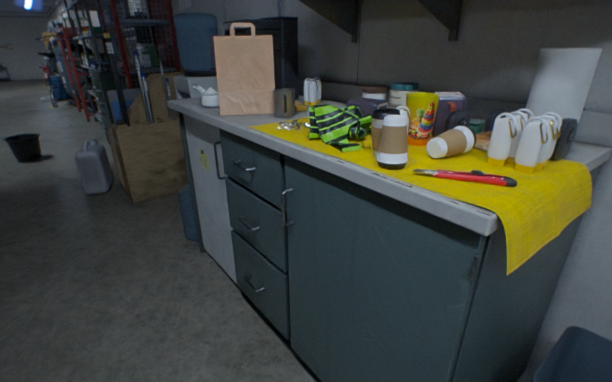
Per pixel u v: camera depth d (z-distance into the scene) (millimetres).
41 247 2180
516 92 998
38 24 13464
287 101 1231
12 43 13198
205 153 1612
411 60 1244
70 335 1509
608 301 950
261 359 1376
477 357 773
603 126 844
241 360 1373
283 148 948
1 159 3932
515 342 958
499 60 1013
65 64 6663
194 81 2160
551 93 770
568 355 962
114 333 1515
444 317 672
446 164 748
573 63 731
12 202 2827
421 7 1162
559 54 740
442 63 1154
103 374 1327
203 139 1586
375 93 1216
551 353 865
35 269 1965
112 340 1479
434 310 688
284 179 1053
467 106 1101
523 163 682
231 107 1310
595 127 857
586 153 805
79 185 3146
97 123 5679
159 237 2266
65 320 1593
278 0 1728
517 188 619
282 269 1195
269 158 1066
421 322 725
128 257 2058
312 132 930
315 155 840
